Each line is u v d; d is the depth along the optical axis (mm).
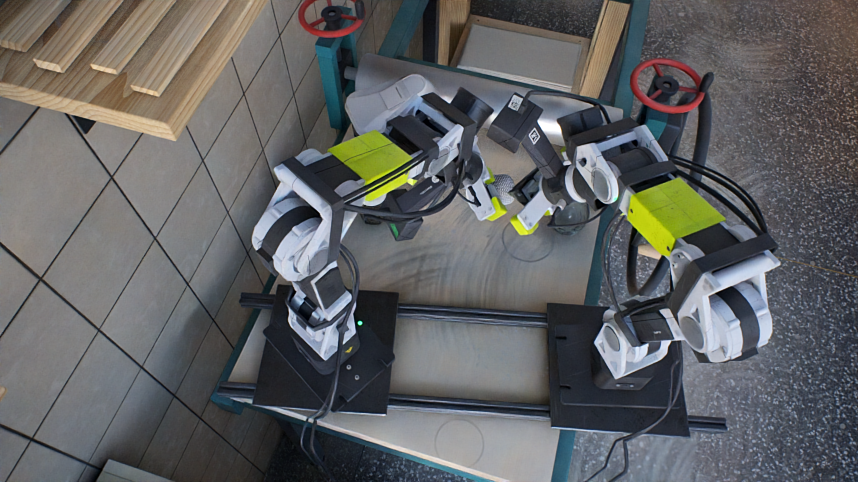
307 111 1372
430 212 700
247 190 1181
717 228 660
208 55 543
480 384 985
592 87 1986
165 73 523
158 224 920
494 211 889
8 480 750
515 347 1017
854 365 1941
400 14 1493
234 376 989
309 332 856
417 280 1080
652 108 1006
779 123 2453
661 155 738
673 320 717
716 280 611
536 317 1026
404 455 1002
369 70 1181
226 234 1143
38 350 743
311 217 686
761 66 2616
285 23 1157
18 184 650
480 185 907
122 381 934
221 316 1211
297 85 1283
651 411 938
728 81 2570
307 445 1560
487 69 2151
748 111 2485
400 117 771
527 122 823
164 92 520
